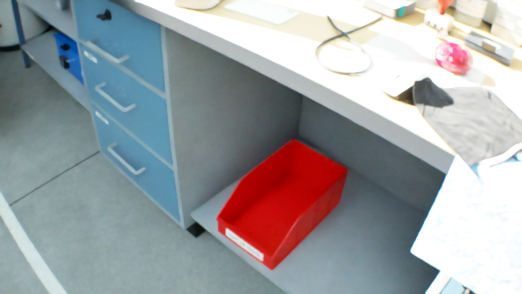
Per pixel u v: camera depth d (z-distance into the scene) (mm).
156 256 1354
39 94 2031
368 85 599
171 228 1448
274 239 1240
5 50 2397
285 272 1158
